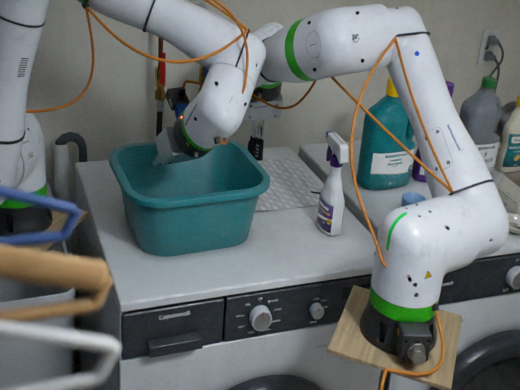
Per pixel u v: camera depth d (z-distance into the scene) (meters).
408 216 1.353
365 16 1.476
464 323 1.911
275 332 1.692
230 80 1.479
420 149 1.535
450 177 1.470
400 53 1.495
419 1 2.472
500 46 2.583
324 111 2.509
